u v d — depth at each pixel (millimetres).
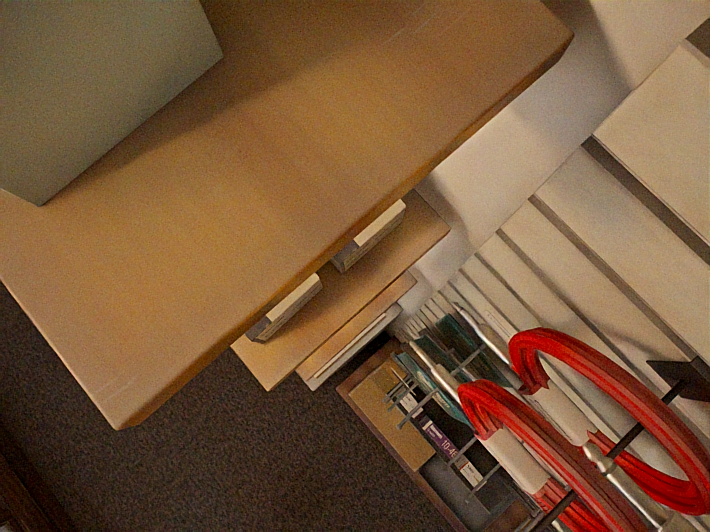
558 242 316
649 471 367
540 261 356
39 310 182
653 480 360
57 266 185
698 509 310
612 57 211
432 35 198
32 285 184
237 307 180
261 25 201
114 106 177
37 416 2060
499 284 461
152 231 186
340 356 1179
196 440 2025
